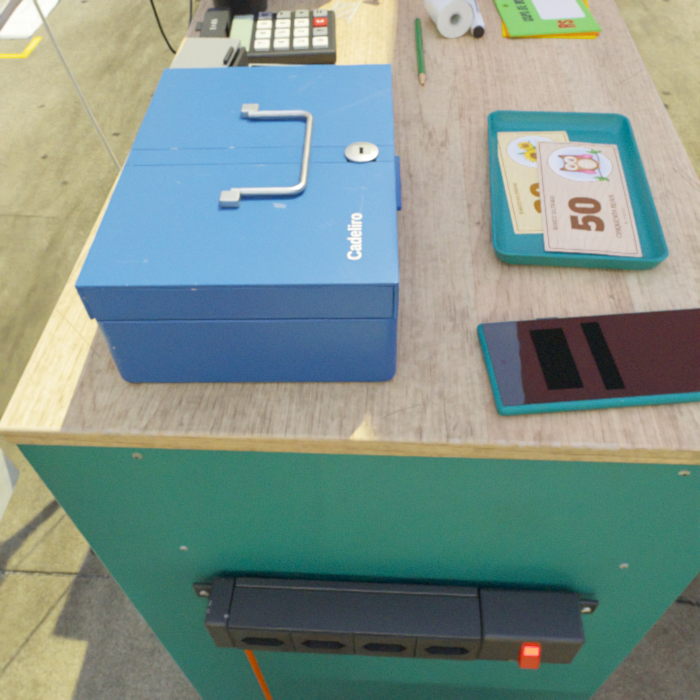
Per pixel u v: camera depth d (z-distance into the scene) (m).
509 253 0.491
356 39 0.757
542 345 0.441
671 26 2.615
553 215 0.534
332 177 0.434
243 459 0.439
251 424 0.419
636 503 0.452
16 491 1.367
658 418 0.412
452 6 0.725
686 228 0.526
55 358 0.460
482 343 0.447
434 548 0.521
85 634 1.176
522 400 0.413
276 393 0.434
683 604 1.176
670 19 2.654
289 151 0.456
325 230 0.400
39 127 2.284
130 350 0.416
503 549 0.516
